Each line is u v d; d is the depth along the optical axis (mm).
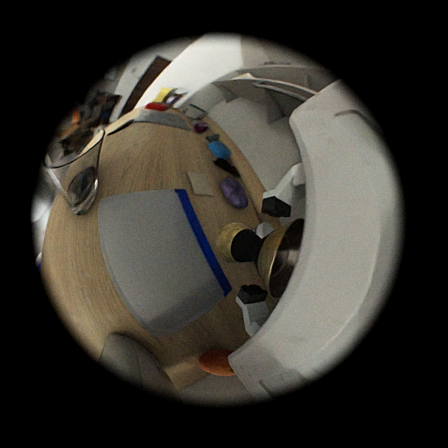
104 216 84
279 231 59
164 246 140
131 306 64
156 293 100
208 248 198
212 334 111
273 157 395
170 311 98
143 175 160
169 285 119
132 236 111
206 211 241
